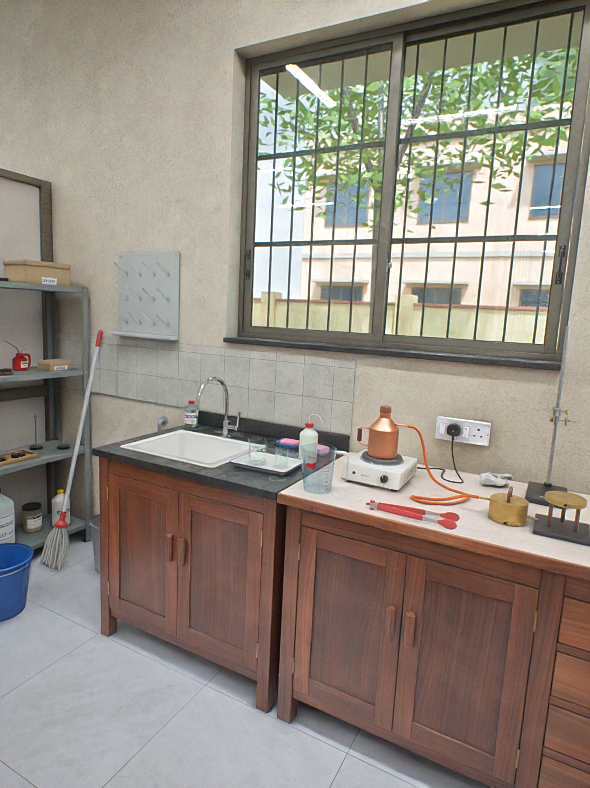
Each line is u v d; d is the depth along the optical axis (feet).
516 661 4.602
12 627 7.413
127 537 6.914
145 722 5.837
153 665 6.770
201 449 7.840
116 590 7.107
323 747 5.616
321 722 5.959
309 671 5.714
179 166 8.303
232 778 5.191
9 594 7.495
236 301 8.387
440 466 6.797
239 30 7.510
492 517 5.040
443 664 4.961
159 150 8.462
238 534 5.995
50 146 9.696
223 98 7.767
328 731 5.835
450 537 4.673
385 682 5.259
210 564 6.255
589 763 4.399
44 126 9.714
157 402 9.076
